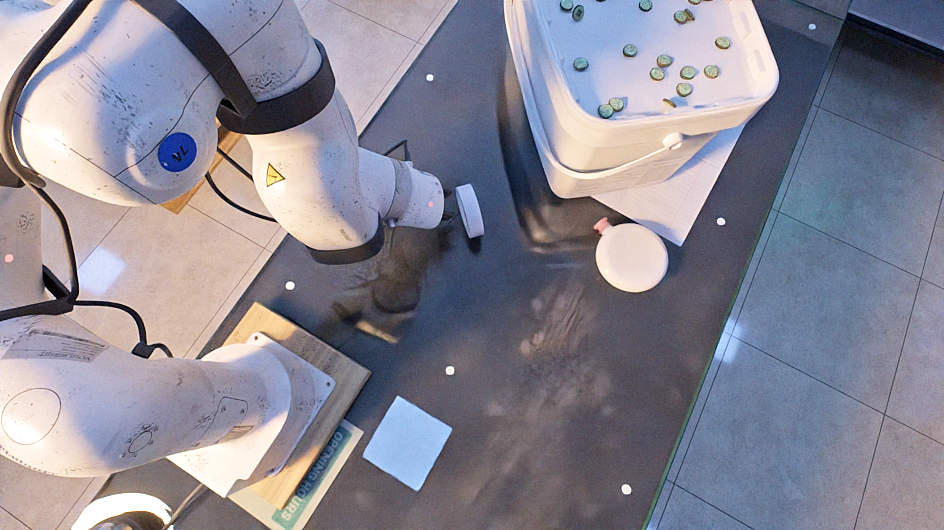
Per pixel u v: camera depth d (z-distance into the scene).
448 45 0.694
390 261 0.589
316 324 0.563
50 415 0.238
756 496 1.430
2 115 0.166
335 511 0.501
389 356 0.552
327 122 0.306
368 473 0.513
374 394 0.539
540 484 0.511
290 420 0.445
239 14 0.206
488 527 0.498
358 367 0.521
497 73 0.680
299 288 0.577
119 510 0.499
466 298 0.575
